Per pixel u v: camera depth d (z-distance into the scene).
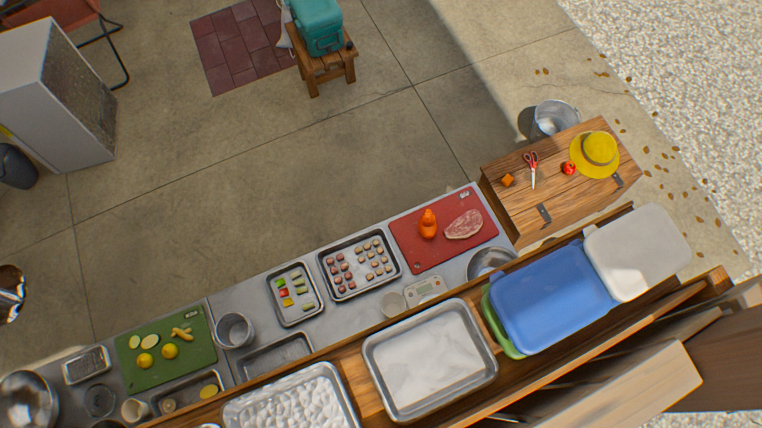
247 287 1.661
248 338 1.511
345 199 2.724
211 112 2.986
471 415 0.685
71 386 1.510
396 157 2.830
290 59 3.150
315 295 1.643
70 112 2.364
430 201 1.786
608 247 0.769
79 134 2.523
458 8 3.321
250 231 2.652
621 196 2.708
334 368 0.771
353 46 2.672
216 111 2.988
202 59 3.171
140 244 2.626
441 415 0.803
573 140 2.376
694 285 0.760
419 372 0.811
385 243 1.711
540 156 2.345
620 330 0.758
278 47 3.195
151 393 1.508
